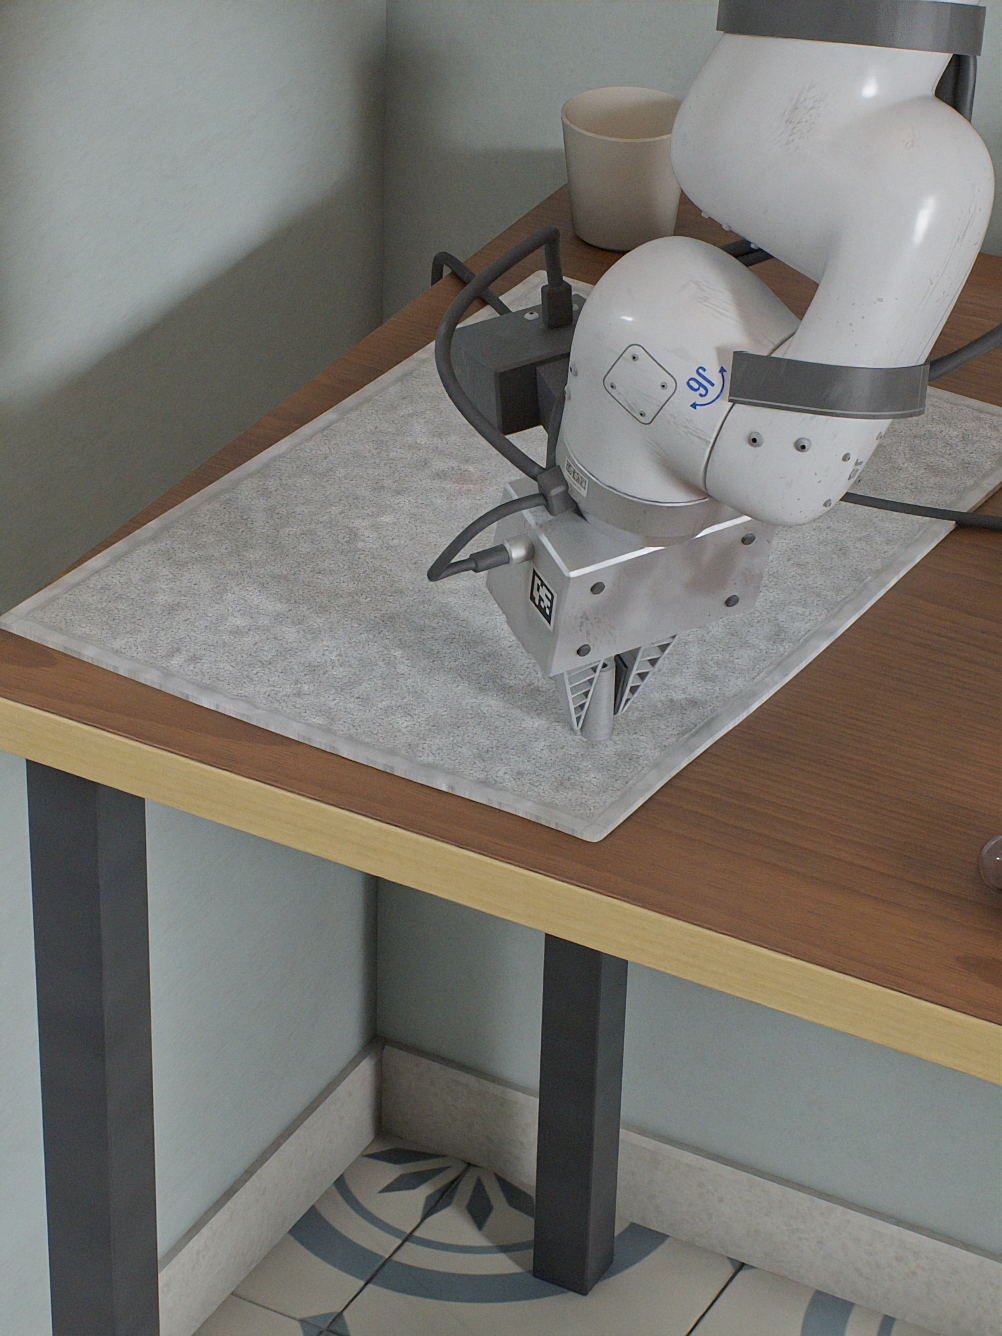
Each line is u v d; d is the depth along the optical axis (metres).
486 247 2.126
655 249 1.521
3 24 1.934
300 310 2.288
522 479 1.598
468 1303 2.539
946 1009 1.551
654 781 1.674
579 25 2.222
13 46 1.947
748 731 1.718
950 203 1.464
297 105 2.219
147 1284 1.968
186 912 2.366
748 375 1.488
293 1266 2.566
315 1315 2.526
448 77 2.282
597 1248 2.540
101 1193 1.910
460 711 1.719
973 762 1.700
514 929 2.559
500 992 2.591
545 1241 2.540
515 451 1.579
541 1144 2.502
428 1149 2.672
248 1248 2.548
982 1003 1.551
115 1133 1.893
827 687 1.750
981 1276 2.483
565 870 1.624
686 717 1.718
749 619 1.791
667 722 1.714
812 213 1.469
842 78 1.463
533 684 1.739
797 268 1.499
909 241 1.461
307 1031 2.565
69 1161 1.911
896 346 1.479
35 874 1.831
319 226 2.281
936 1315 2.517
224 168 2.165
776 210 1.478
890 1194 2.504
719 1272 2.570
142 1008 1.883
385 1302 2.538
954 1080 2.436
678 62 2.201
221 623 1.778
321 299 2.308
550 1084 2.475
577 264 2.110
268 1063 2.526
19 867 2.173
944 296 1.486
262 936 2.468
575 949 2.413
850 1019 1.577
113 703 1.726
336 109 2.261
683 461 1.516
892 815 1.664
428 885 1.656
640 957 1.616
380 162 2.327
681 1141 2.572
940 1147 2.466
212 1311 2.525
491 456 1.918
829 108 1.464
